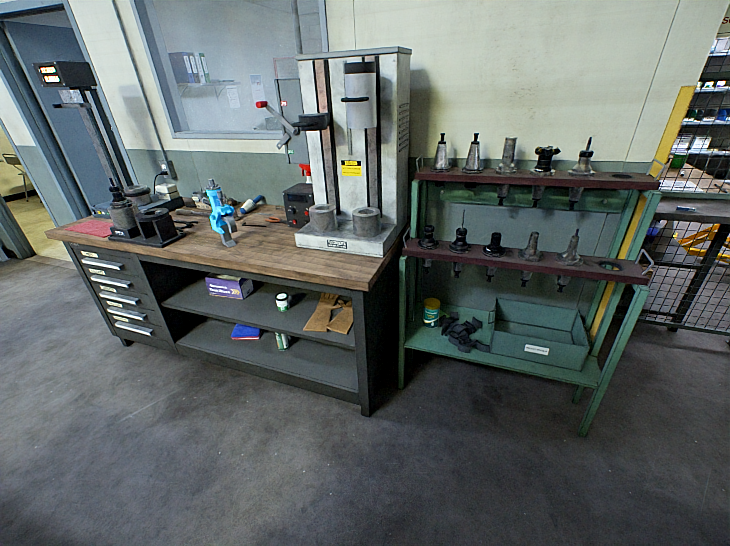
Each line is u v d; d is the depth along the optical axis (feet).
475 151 4.964
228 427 5.973
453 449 5.432
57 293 10.295
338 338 5.425
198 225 6.404
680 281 9.314
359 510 4.730
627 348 7.204
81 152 9.910
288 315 6.027
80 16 6.814
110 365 7.476
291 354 6.553
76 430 6.080
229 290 6.498
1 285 10.894
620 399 6.114
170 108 7.177
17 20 8.777
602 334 5.285
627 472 5.021
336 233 5.164
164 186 7.104
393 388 6.548
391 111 4.581
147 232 5.760
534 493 4.822
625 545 4.270
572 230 5.477
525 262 4.653
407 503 4.779
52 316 9.239
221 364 6.752
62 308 9.561
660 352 7.065
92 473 5.382
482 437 5.588
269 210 6.984
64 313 9.338
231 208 5.202
